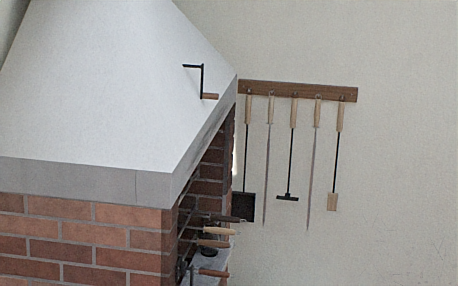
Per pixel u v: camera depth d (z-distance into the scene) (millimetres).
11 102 2974
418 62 3946
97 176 2846
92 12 3040
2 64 3143
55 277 3034
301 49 4058
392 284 4375
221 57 3680
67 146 2875
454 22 3844
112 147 2844
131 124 2860
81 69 2968
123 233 2901
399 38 3929
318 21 3992
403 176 4157
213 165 3864
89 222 2922
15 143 2915
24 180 2921
